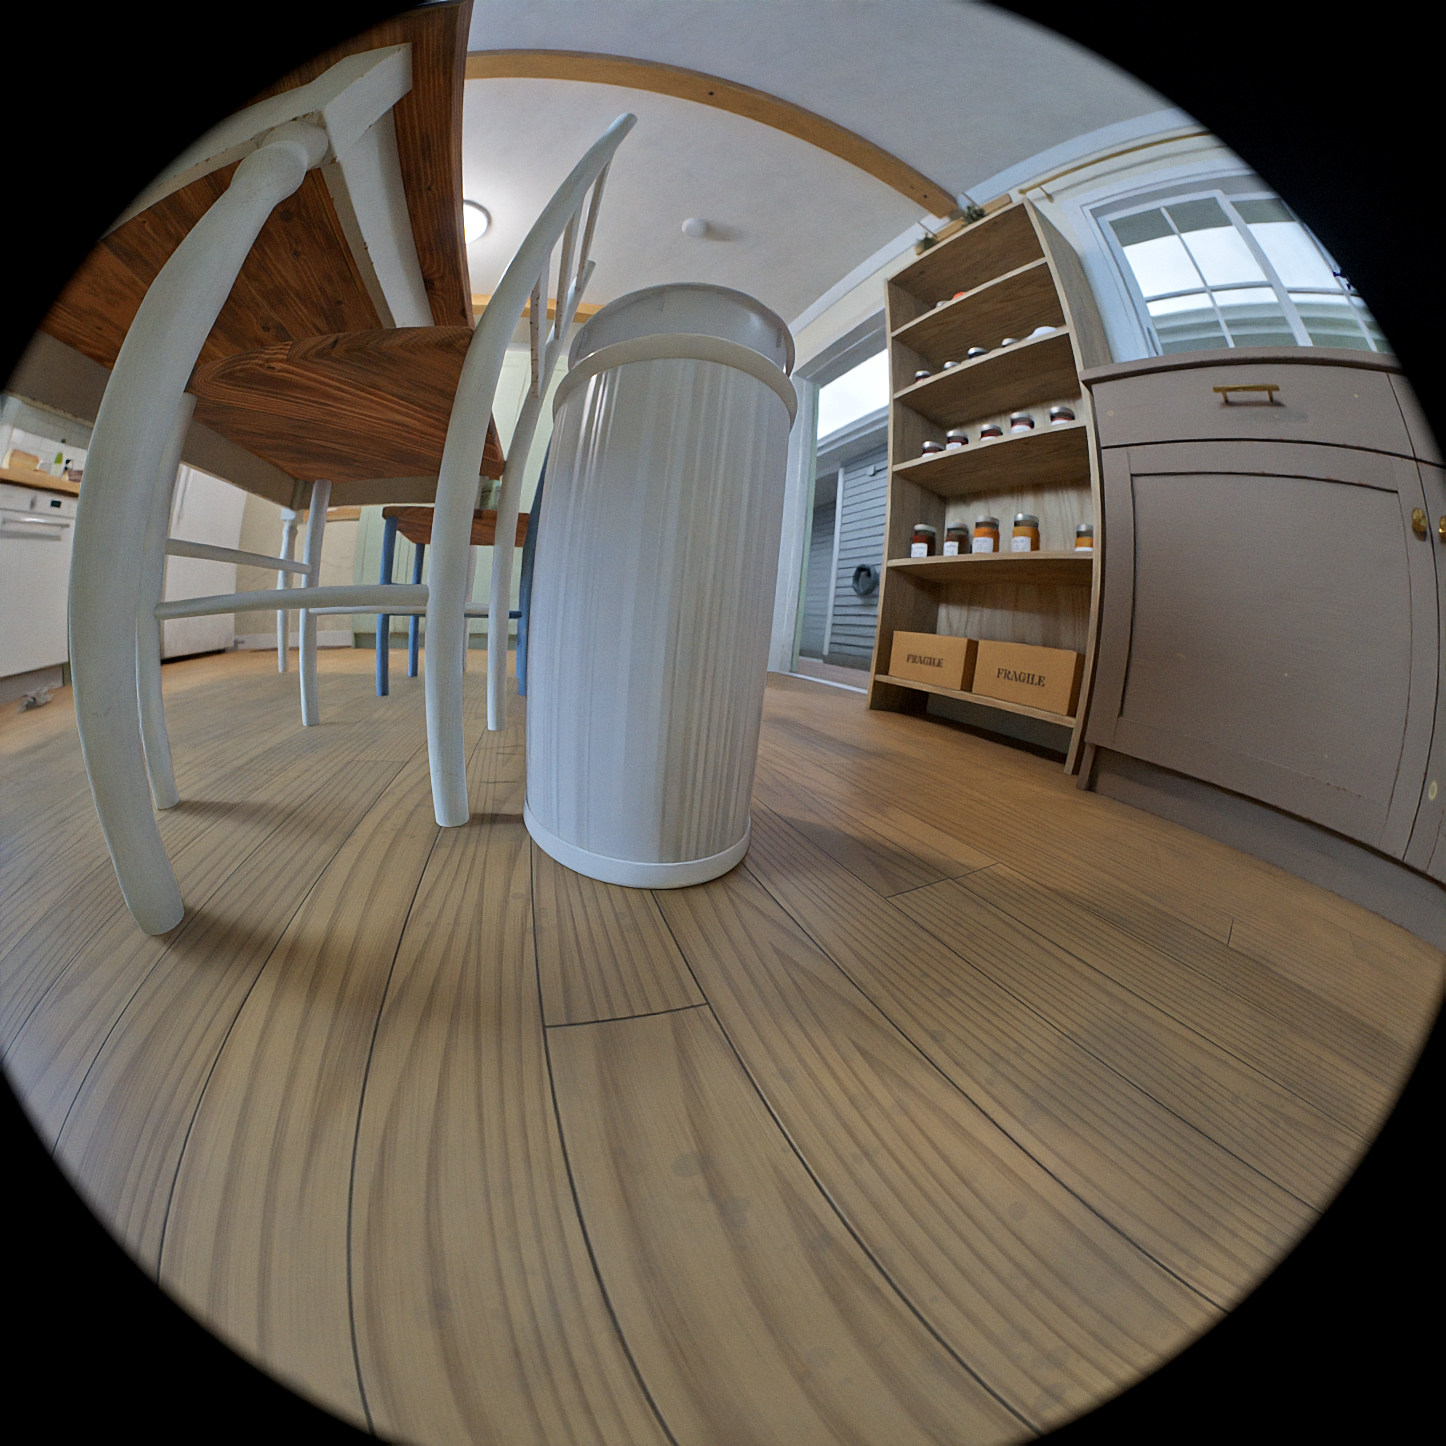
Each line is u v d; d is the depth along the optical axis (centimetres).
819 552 698.1
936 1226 7.3
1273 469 19.6
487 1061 14.0
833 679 263.4
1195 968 16.5
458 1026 15.4
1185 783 45.4
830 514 662.6
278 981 13.3
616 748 28.1
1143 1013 14.7
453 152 11.9
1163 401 34.6
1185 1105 7.3
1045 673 84.9
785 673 258.9
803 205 104.5
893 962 23.4
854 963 23.4
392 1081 11.3
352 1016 13.6
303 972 14.7
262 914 17.0
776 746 76.8
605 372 23.9
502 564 62.4
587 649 27.5
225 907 15.8
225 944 13.3
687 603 26.2
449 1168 8.6
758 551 28.2
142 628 17.4
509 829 36.0
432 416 36.7
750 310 22.8
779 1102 14.0
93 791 7.4
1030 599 108.1
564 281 38.9
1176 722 45.8
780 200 103.2
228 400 18.0
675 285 20.8
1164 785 49.3
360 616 220.5
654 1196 9.5
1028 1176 8.2
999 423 105.8
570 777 29.8
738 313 22.5
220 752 37.8
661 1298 5.5
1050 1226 5.5
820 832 42.5
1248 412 19.6
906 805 51.9
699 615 26.6
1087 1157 7.8
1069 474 85.3
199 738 40.3
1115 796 58.7
